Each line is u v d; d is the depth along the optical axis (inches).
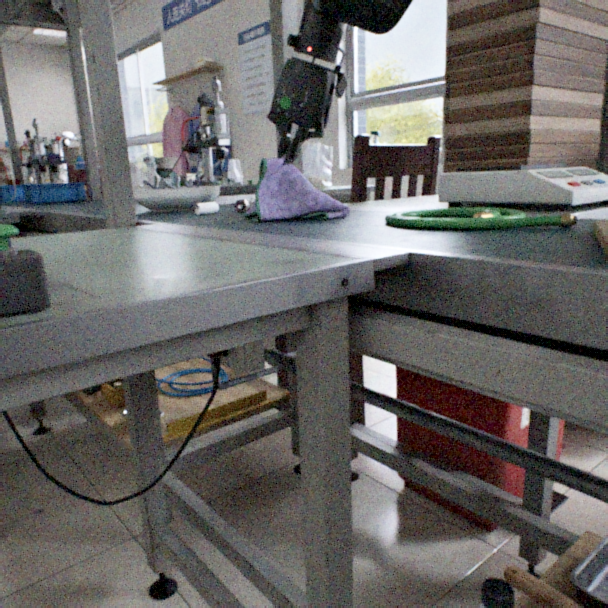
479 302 19.26
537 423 38.62
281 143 37.98
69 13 86.92
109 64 38.63
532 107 46.15
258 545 48.25
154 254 23.79
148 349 15.91
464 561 45.23
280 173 38.55
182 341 16.60
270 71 178.60
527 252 20.10
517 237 24.22
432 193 70.43
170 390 62.17
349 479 22.36
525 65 45.75
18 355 12.73
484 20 47.87
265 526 50.80
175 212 51.29
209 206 46.61
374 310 22.66
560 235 24.27
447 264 20.01
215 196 54.97
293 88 36.06
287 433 68.69
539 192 35.98
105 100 38.89
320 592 23.25
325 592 22.93
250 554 35.85
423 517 51.13
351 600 23.96
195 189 52.20
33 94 318.38
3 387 13.56
